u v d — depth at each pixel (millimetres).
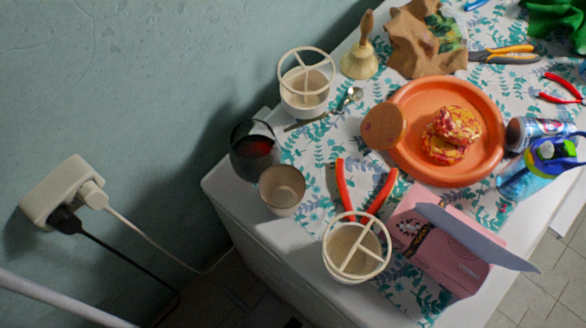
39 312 888
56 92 569
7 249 686
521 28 991
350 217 801
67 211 656
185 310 1558
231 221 912
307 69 800
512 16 1005
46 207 635
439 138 845
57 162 654
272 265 979
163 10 630
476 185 840
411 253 745
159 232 1113
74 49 549
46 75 540
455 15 932
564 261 1623
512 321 1539
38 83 538
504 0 1025
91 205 675
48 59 527
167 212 1075
